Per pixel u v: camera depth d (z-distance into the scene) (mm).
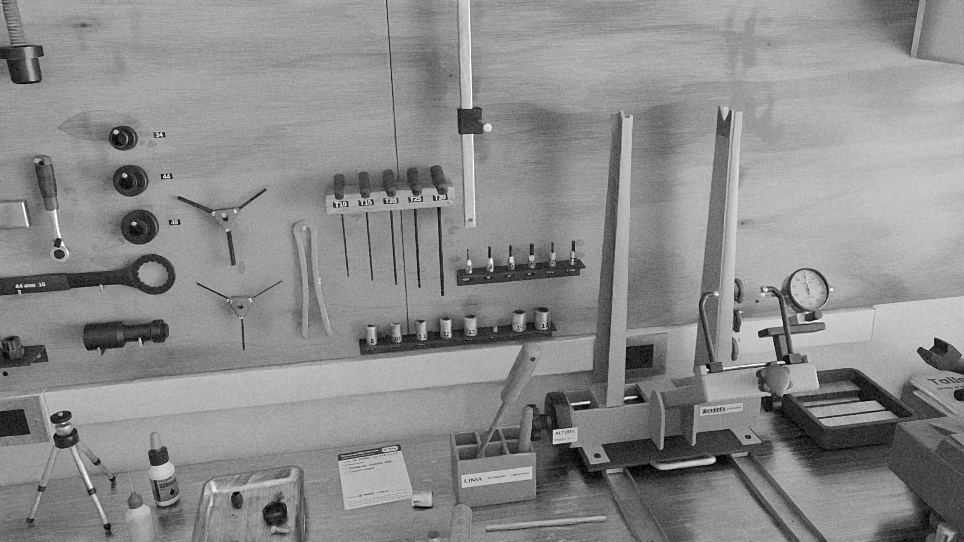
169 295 1159
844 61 1215
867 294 1375
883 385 1475
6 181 1065
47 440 1180
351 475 1224
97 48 1028
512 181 1190
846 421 1274
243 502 1147
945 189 1327
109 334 1124
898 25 1210
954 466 995
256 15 1047
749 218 1282
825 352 1425
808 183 1278
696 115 1204
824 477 1189
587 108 1170
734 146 1123
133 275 1131
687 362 1381
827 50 1204
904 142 1283
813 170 1272
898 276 1373
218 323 1187
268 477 1185
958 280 1398
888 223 1331
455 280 1230
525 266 1228
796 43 1191
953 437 1002
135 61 1041
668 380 1304
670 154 1219
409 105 1123
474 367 1276
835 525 1086
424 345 1257
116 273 1126
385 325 1236
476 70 1122
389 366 1249
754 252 1306
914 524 1084
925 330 1447
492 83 1133
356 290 1207
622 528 1091
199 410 1219
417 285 1222
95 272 1122
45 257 1109
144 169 1091
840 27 1195
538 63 1134
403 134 1136
